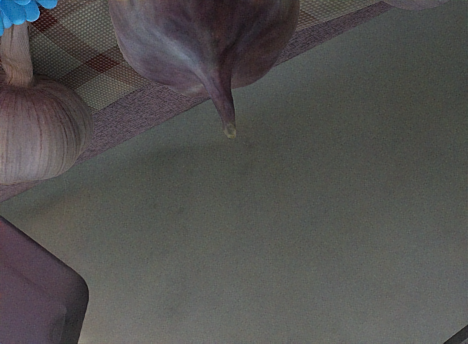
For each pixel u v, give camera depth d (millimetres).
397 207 284
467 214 264
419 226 275
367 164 300
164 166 386
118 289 379
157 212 378
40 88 254
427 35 300
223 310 327
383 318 273
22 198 472
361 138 306
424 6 160
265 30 205
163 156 389
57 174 251
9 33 237
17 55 242
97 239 405
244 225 335
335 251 297
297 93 339
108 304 381
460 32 290
